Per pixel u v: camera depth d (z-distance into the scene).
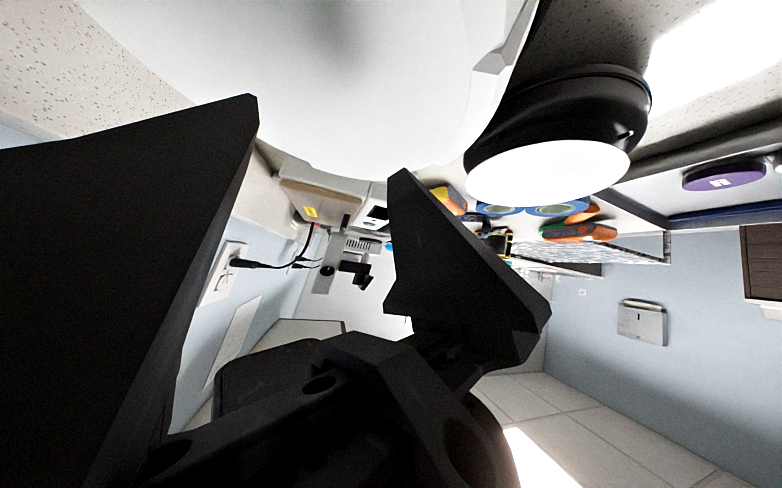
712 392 1.429
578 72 0.078
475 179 0.120
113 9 0.052
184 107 0.118
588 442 1.372
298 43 0.053
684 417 1.497
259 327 0.582
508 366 0.051
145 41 0.059
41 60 0.065
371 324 1.702
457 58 0.051
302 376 0.088
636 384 1.752
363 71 0.058
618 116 0.079
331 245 0.600
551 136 0.093
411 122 0.076
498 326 0.052
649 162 0.135
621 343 1.911
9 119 0.068
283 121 0.086
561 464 1.170
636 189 0.174
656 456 1.338
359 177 0.133
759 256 1.198
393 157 0.102
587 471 1.144
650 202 0.193
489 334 0.054
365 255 0.648
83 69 0.075
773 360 1.279
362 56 0.054
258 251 0.371
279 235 0.441
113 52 0.081
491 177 0.117
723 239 1.584
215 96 0.077
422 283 0.070
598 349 2.045
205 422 0.326
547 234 0.303
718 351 1.457
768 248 1.181
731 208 0.179
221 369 0.085
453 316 0.062
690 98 0.096
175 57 0.063
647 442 1.461
